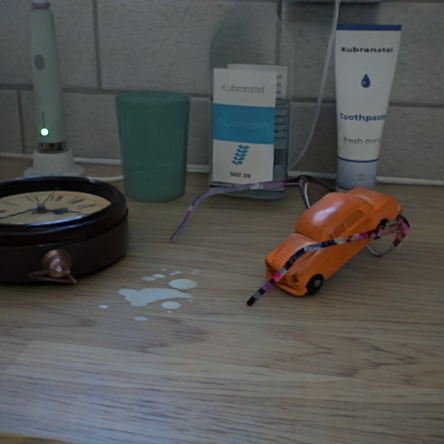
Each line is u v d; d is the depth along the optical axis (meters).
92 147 0.731
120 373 0.329
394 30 0.535
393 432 0.287
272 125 0.578
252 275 0.445
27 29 0.701
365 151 0.552
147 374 0.329
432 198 0.619
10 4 0.695
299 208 0.586
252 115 0.578
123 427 0.288
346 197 0.431
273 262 0.424
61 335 0.365
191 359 0.343
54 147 0.633
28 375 0.327
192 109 0.692
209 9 0.654
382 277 0.445
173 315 0.389
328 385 0.321
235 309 0.397
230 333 0.369
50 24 0.601
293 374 0.330
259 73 0.564
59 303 0.402
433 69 0.628
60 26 0.692
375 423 0.293
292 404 0.306
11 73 0.721
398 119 0.651
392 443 0.280
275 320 0.384
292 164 0.661
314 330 0.374
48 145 0.631
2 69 0.722
